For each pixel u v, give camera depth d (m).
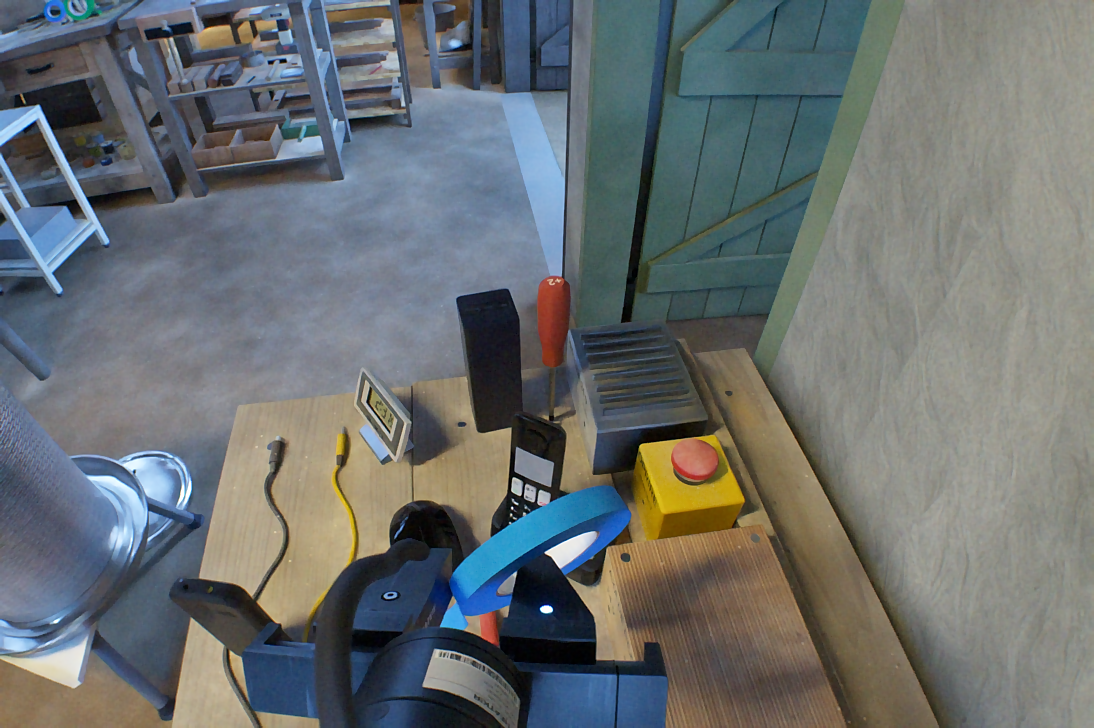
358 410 0.635
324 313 2.119
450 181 2.767
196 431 1.752
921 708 0.439
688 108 1.483
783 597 0.425
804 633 0.406
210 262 2.361
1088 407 0.313
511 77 3.433
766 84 1.429
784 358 0.684
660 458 0.525
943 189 0.411
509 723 0.167
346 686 0.074
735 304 2.011
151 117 3.238
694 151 1.576
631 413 0.561
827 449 0.615
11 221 1.959
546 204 2.599
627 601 0.427
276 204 2.663
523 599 0.241
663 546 0.456
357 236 2.460
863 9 1.317
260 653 0.200
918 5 0.397
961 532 0.431
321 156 2.701
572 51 1.586
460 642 0.185
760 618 0.415
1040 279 0.339
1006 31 0.325
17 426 0.892
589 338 0.633
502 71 3.557
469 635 0.190
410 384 1.872
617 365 0.602
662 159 1.585
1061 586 0.338
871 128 0.480
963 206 0.394
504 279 2.240
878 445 0.528
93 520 1.063
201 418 1.787
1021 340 0.360
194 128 3.335
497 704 0.168
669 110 1.483
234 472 0.611
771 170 1.639
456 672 0.170
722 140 1.558
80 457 1.244
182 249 2.436
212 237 2.491
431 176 2.804
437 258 2.340
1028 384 0.358
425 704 0.154
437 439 0.638
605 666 0.195
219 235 2.499
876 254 0.500
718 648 0.401
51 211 2.240
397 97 3.115
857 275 0.531
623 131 1.510
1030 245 0.343
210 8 2.126
